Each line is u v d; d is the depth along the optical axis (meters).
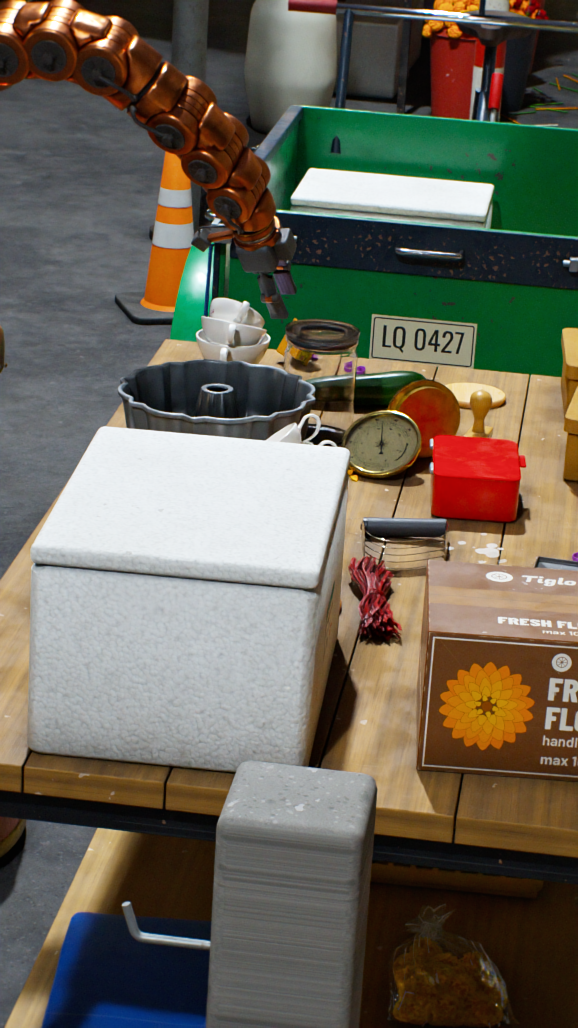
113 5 11.803
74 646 2.393
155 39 10.981
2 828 3.793
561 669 2.414
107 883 3.395
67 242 7.494
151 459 2.615
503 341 4.669
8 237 7.508
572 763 2.447
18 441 5.732
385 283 4.662
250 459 2.635
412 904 3.392
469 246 4.609
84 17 3.352
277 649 2.373
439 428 3.344
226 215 3.471
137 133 9.059
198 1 7.328
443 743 2.446
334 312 4.695
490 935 3.325
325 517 2.482
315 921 1.985
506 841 2.372
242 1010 2.022
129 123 9.220
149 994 3.082
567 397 3.529
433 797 2.404
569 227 5.608
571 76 10.740
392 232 4.620
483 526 3.125
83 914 3.266
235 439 2.694
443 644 2.411
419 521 3.054
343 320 4.698
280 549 2.391
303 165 5.642
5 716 2.517
